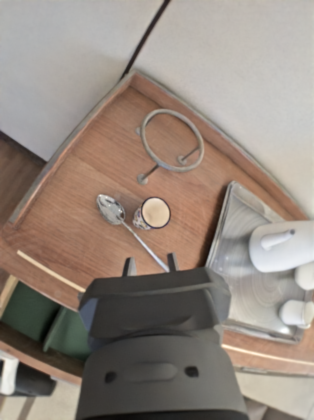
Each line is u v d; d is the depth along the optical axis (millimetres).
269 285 508
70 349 418
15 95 693
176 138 493
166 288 157
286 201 579
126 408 61
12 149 1127
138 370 77
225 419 56
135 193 419
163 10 312
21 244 313
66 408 868
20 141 1024
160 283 163
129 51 413
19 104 737
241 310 453
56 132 816
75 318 445
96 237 370
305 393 1686
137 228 404
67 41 428
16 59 523
